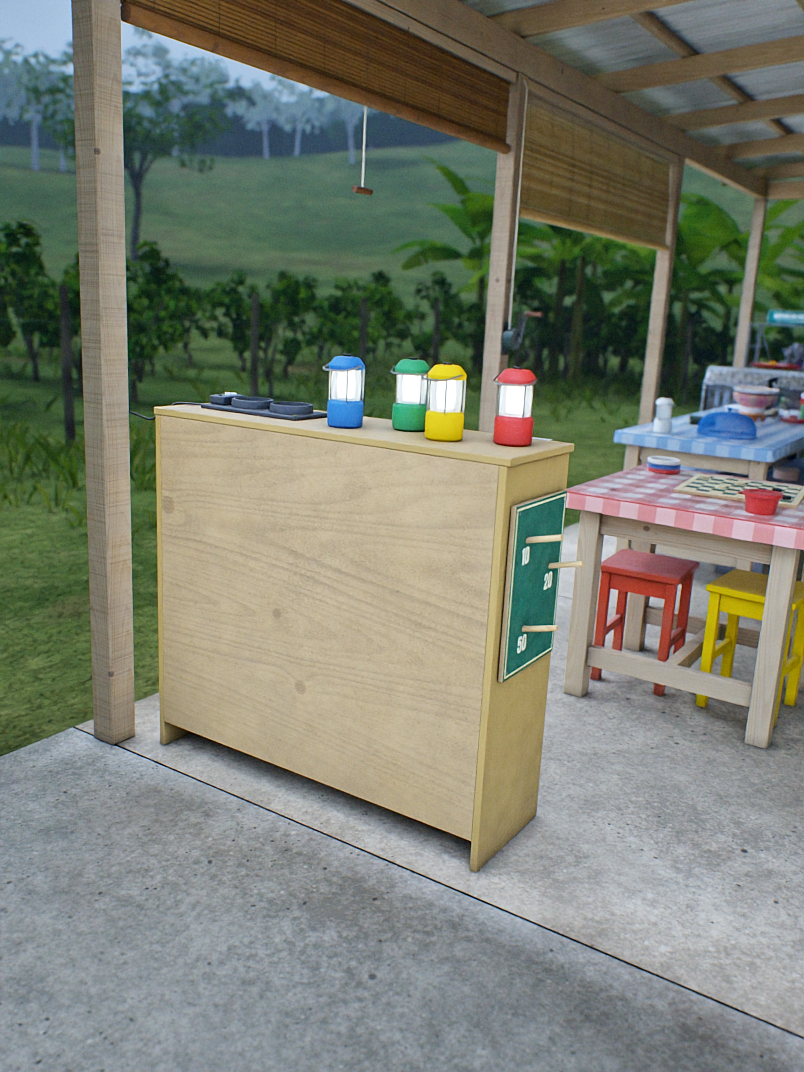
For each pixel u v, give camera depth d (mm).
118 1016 1774
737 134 6941
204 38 2662
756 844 2472
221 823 2441
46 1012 1774
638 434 4852
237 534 2524
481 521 2103
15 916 2040
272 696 2557
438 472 2143
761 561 2948
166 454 2621
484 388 4536
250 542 2503
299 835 2404
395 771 2365
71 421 8242
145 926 2029
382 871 2270
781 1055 1762
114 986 1850
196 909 2094
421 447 2155
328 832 2425
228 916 2076
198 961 1931
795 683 3360
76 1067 1653
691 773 2841
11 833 2348
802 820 2604
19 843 2307
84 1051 1688
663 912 2169
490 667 2156
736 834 2515
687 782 2785
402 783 2359
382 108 3408
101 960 1920
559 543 2323
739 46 4903
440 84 3714
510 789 2371
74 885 2156
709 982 1947
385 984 1893
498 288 4405
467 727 2221
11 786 2568
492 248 4387
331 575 2369
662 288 6271
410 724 2313
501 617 2152
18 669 3428
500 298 4408
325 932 2040
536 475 2179
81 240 2517
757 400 5635
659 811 2612
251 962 1936
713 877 2316
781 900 2237
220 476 2522
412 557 2223
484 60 3921
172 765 2727
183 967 1912
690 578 3520
